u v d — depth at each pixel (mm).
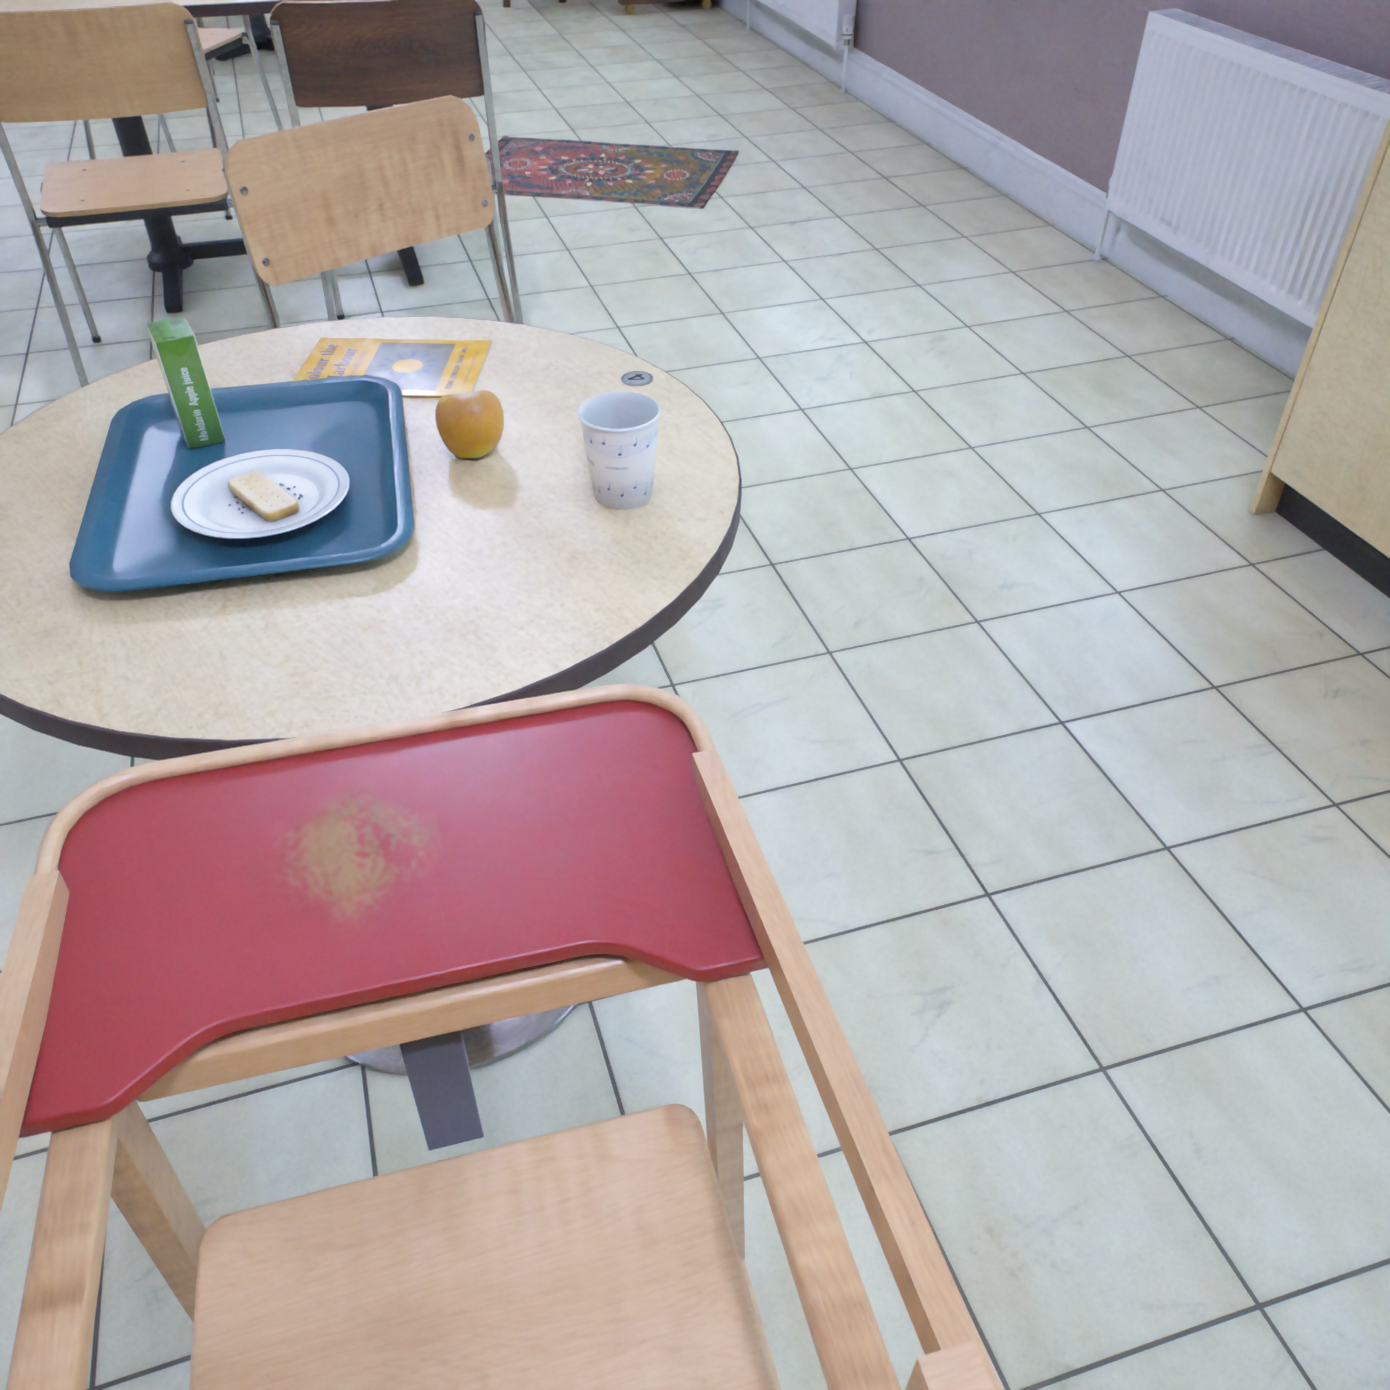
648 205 4014
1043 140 3859
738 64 5377
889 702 2089
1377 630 2234
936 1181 1430
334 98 2620
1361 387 2210
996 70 4034
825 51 5192
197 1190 1430
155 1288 1347
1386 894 1760
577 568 1103
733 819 803
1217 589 2336
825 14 4970
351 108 4873
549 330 1499
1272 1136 1475
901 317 3319
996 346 3173
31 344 3201
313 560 1079
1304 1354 1290
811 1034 659
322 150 1868
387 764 884
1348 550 2379
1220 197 3055
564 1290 797
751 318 3323
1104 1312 1320
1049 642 2214
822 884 1777
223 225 3875
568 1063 1552
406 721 904
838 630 2246
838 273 3561
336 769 880
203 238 3788
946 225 3850
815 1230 636
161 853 819
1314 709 2068
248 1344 775
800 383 3021
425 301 3420
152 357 3144
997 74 4033
